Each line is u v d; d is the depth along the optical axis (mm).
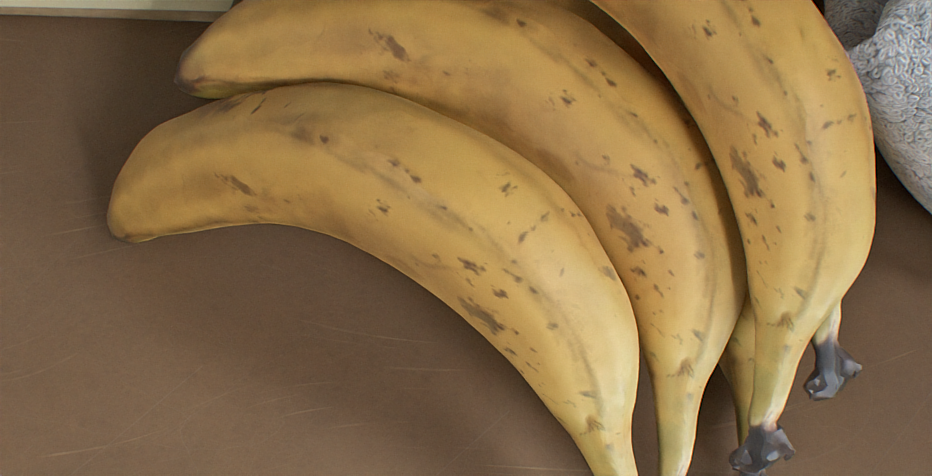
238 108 523
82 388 544
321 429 536
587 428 497
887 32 501
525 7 517
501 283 486
